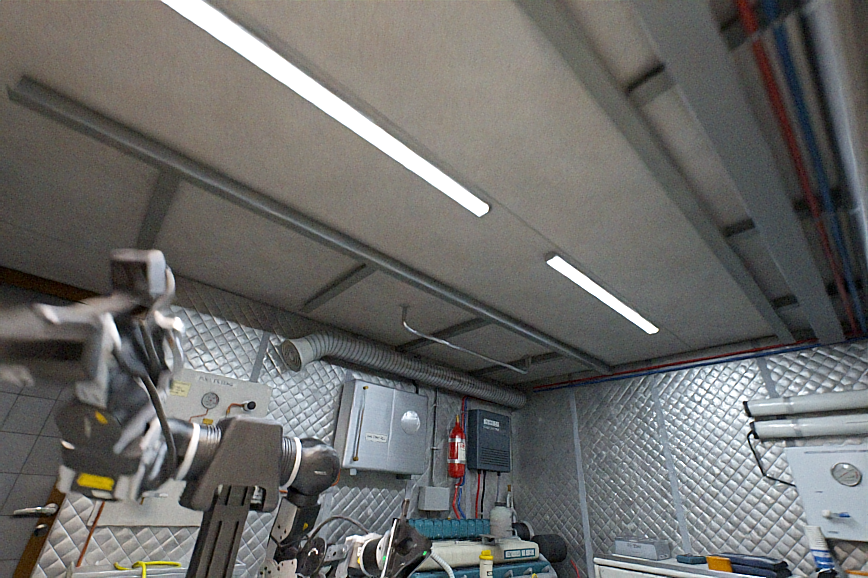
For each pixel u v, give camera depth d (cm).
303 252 171.9
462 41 87.5
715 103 85.4
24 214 157.7
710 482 221.0
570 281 181.3
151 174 132.4
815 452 185.4
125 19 87.0
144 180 135.3
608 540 249.6
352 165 123.6
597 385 292.9
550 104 100.4
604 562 201.1
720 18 80.1
